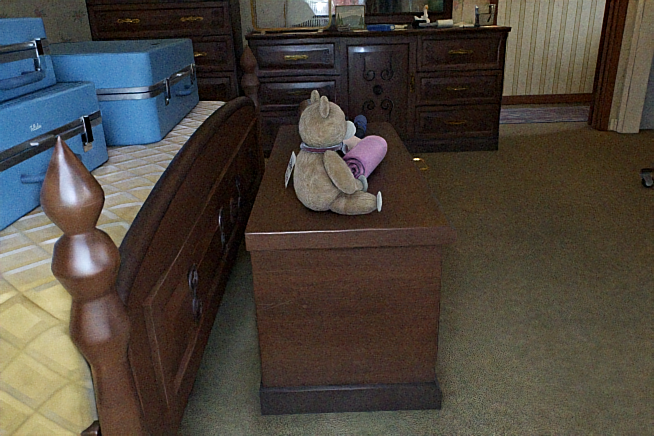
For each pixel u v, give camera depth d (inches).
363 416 51.49
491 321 66.16
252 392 55.20
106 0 127.08
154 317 31.04
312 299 47.81
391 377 51.18
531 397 53.26
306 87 135.62
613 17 150.06
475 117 139.27
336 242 45.10
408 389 51.07
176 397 34.88
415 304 48.20
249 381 56.85
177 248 37.44
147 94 53.90
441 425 50.09
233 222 57.57
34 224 35.30
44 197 22.66
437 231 44.89
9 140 34.96
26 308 26.88
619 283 74.02
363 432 49.56
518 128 166.31
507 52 198.01
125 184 43.06
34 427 28.56
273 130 139.55
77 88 44.22
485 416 51.00
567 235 89.64
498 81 135.87
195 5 127.86
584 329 63.96
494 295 72.01
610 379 55.42
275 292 47.47
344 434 49.40
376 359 50.37
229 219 56.26
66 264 23.49
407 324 48.98
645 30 145.34
